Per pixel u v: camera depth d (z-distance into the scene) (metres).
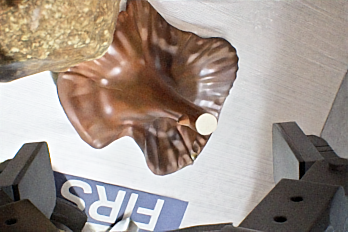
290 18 0.296
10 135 0.251
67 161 0.265
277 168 0.172
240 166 0.307
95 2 0.188
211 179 0.302
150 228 0.294
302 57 0.306
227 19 0.281
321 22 0.305
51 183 0.176
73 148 0.265
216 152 0.299
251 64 0.293
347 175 0.128
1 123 0.248
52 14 0.179
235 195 0.311
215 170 0.301
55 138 0.260
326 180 0.126
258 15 0.287
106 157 0.273
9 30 0.173
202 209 0.305
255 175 0.313
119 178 0.279
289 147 0.151
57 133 0.260
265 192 0.319
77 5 0.184
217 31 0.280
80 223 0.269
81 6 0.185
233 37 0.285
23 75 0.205
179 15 0.270
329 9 0.305
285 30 0.297
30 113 0.252
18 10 0.171
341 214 0.114
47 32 0.183
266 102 0.304
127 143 0.276
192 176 0.296
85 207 0.275
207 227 0.113
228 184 0.307
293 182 0.114
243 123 0.301
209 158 0.298
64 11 0.180
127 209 0.285
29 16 0.175
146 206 0.289
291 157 0.149
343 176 0.127
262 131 0.307
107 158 0.274
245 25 0.286
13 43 0.179
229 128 0.298
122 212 0.284
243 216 0.317
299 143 0.153
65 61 0.206
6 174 0.147
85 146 0.267
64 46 0.193
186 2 0.269
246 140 0.305
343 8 0.308
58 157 0.263
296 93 0.310
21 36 0.178
